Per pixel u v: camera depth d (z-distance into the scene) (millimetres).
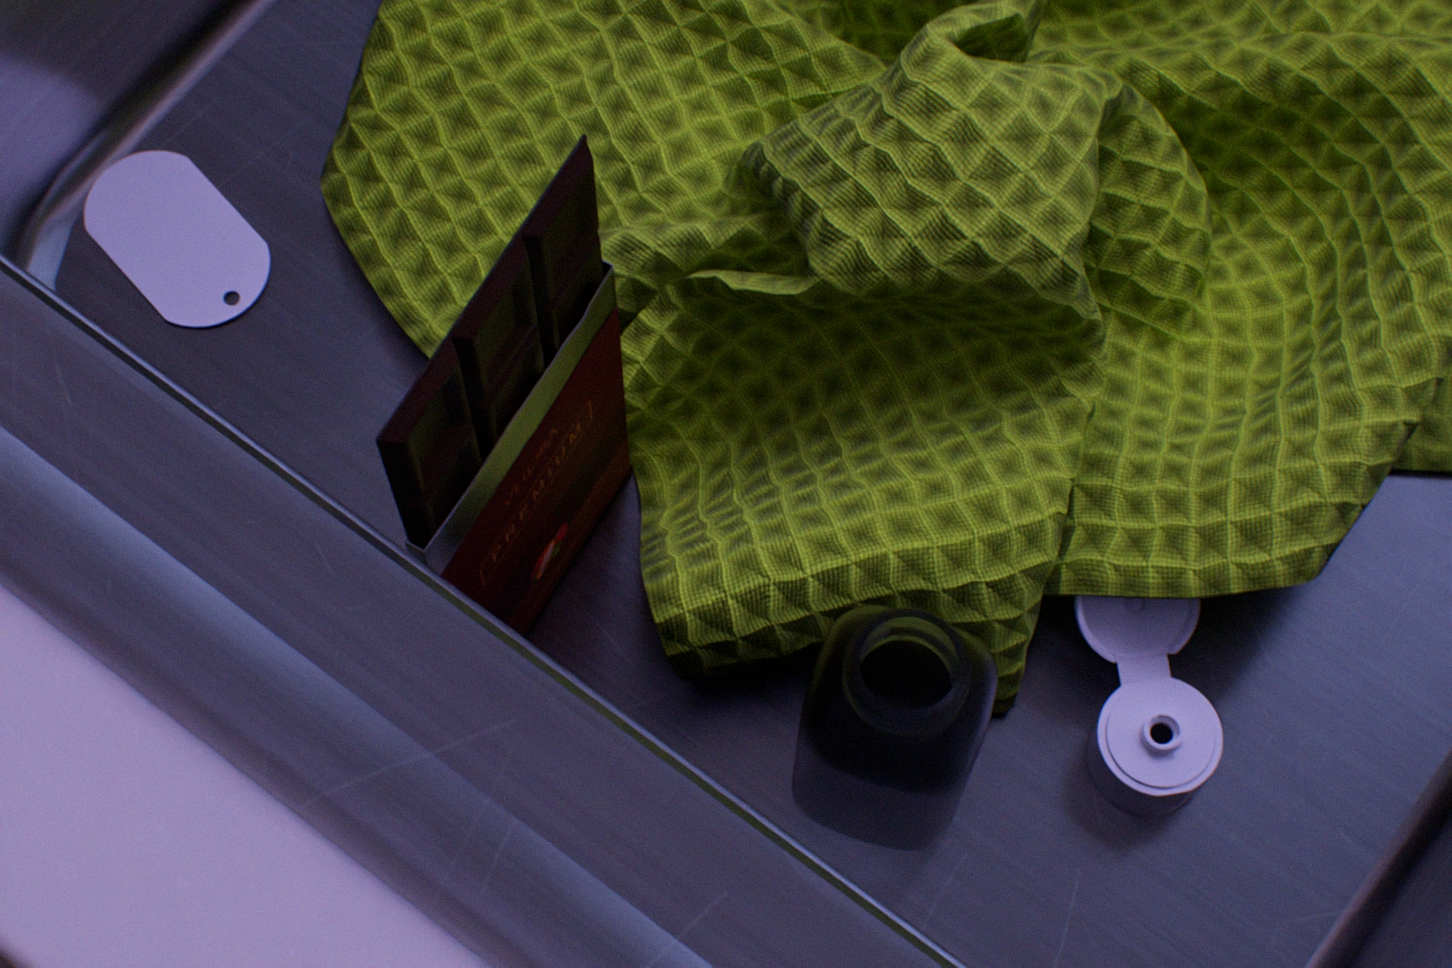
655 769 353
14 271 384
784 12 563
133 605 360
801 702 535
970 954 515
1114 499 516
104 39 562
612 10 573
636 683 537
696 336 539
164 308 568
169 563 364
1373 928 511
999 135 495
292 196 580
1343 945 514
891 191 496
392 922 347
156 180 580
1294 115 547
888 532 503
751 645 507
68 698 359
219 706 355
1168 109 557
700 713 534
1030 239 496
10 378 375
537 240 411
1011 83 500
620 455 536
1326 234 549
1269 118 550
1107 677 537
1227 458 514
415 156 567
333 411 560
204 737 356
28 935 347
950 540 503
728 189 553
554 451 483
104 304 570
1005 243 496
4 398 374
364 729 354
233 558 364
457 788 351
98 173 581
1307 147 552
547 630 541
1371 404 508
